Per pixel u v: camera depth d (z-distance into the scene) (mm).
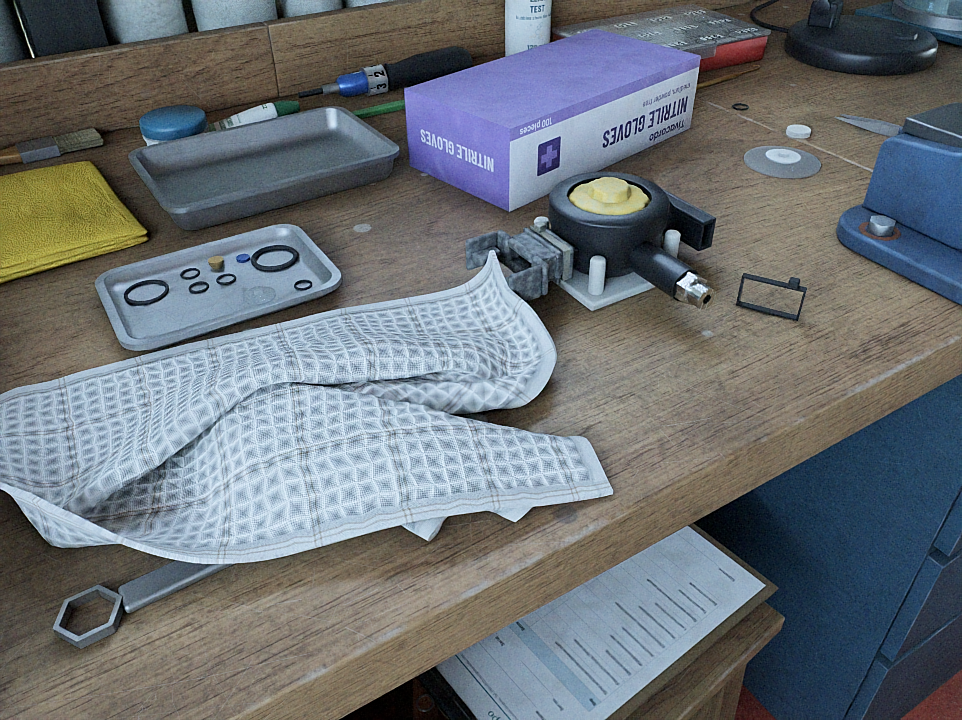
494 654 703
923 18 936
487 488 361
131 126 746
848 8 1055
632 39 731
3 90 677
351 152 688
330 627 323
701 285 466
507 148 576
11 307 509
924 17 935
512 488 366
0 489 385
